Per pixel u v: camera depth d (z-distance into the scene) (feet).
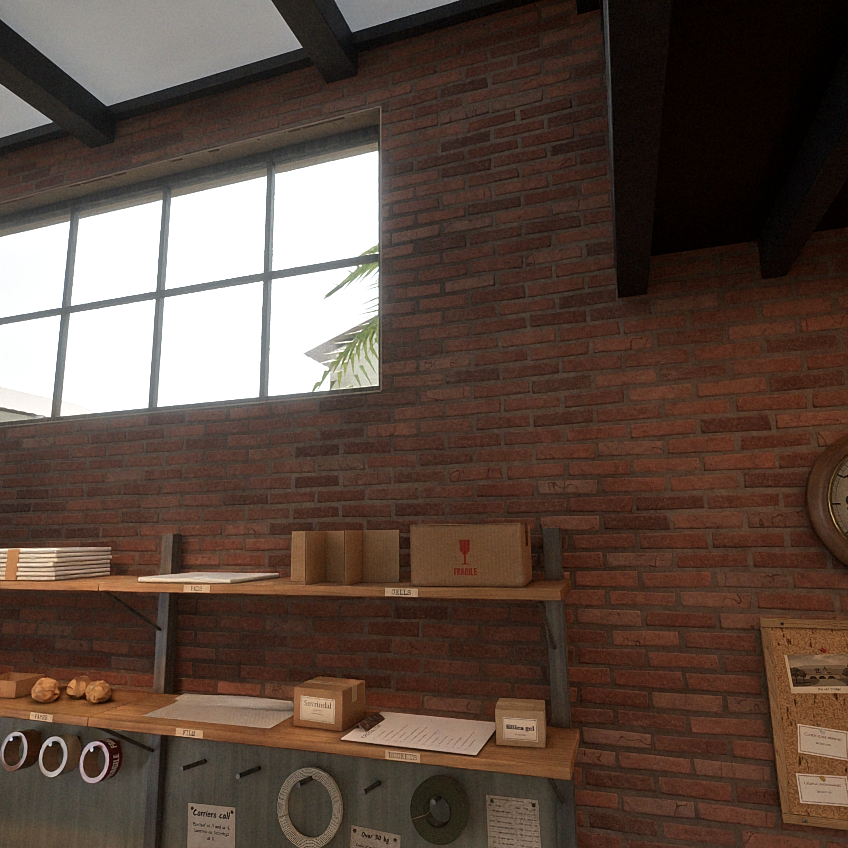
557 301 5.176
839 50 2.858
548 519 4.889
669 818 4.286
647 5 2.213
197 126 6.866
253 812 5.130
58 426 6.775
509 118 5.608
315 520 5.566
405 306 5.623
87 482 6.504
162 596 5.696
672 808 4.280
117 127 7.286
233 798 5.209
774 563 4.333
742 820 4.141
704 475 4.582
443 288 5.541
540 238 5.310
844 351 4.421
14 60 6.068
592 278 5.099
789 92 3.129
